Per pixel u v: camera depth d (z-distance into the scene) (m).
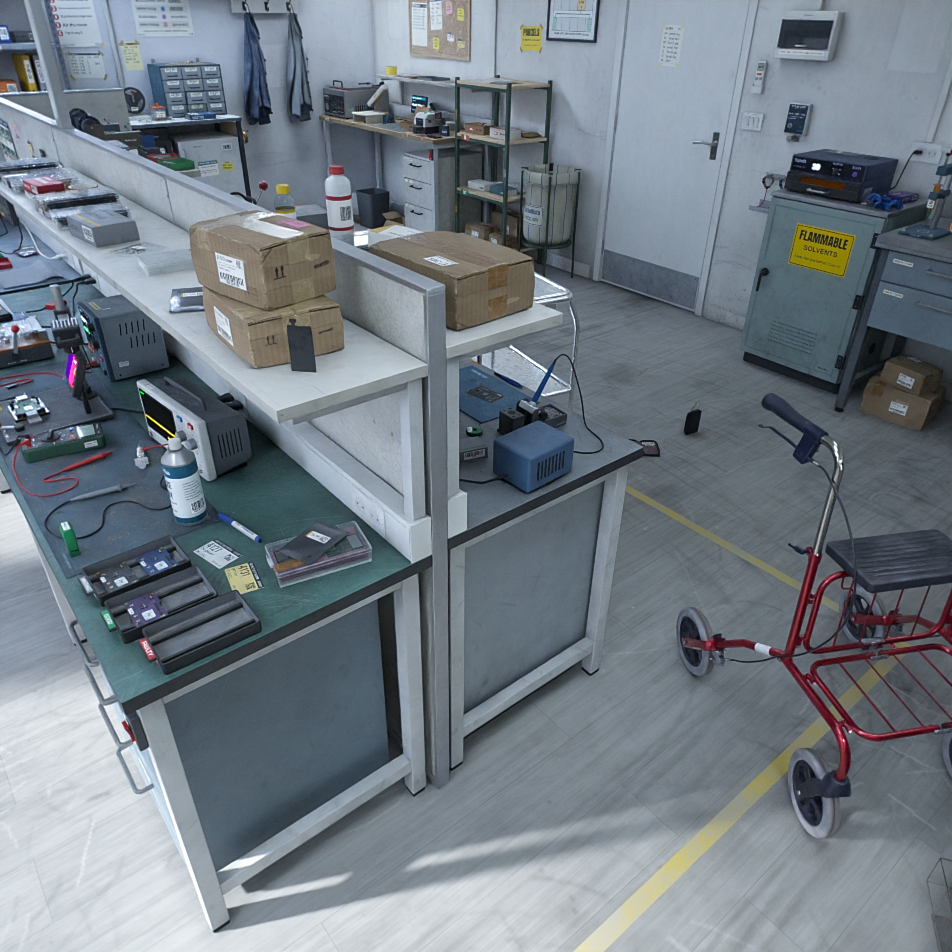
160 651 1.243
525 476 1.599
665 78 4.467
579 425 1.898
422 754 1.803
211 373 2.044
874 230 3.388
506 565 1.776
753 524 2.872
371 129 5.939
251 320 1.186
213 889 1.519
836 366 3.738
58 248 3.115
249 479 1.702
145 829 1.785
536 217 5.119
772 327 3.941
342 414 1.598
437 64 5.995
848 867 1.726
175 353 2.257
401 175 6.872
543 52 5.118
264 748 1.540
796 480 3.144
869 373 3.709
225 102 5.716
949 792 1.895
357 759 1.762
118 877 1.686
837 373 3.748
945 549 1.737
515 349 3.323
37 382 2.116
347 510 1.602
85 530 1.527
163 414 1.715
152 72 5.462
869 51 3.579
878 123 3.651
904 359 3.554
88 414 1.922
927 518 2.919
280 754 1.580
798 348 3.865
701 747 2.001
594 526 1.954
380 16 6.356
